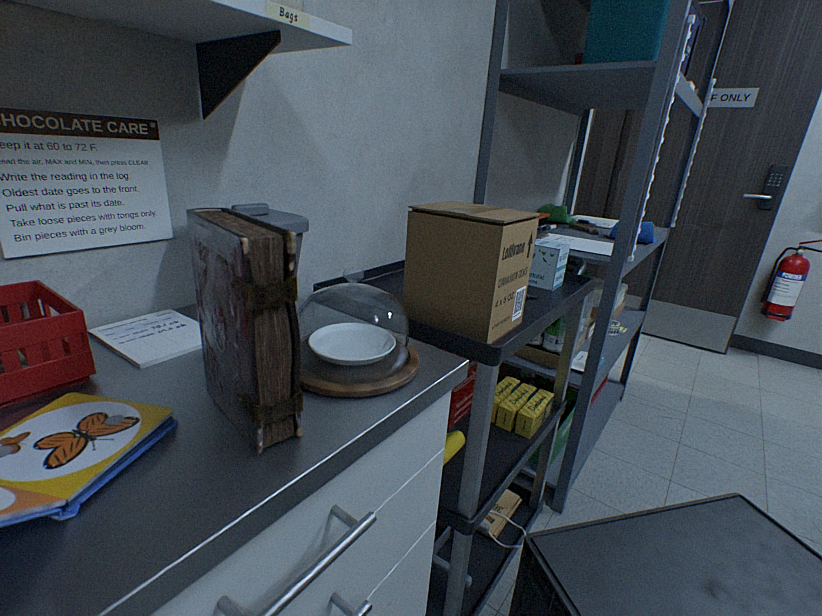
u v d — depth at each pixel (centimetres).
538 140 170.6
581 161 217.8
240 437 40.8
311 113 81.6
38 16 48.8
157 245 65.5
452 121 119.6
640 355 276.0
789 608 78.0
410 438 55.3
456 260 69.2
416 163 111.6
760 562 86.7
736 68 245.1
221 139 69.2
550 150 183.6
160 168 62.5
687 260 282.2
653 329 304.4
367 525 43.3
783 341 279.8
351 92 88.1
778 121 240.6
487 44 123.6
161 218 64.4
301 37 54.6
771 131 243.3
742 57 242.5
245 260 32.2
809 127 248.9
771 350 284.4
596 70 111.9
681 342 296.3
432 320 75.2
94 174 56.3
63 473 33.2
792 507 159.0
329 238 93.8
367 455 48.0
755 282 281.2
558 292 100.7
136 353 53.8
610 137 294.9
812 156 251.0
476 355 66.8
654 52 109.0
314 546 44.4
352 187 95.4
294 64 76.1
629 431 197.7
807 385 250.7
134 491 34.0
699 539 91.2
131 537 30.1
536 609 87.8
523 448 100.9
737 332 293.7
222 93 61.1
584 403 134.4
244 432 40.1
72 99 53.0
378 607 60.9
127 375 50.0
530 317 84.1
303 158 82.8
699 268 279.5
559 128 185.3
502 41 123.0
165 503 33.1
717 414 215.7
